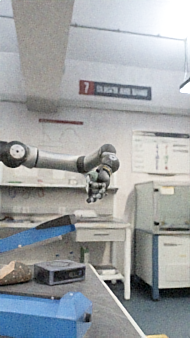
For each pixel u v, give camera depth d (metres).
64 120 4.142
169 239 3.417
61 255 3.950
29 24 2.069
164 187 3.446
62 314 0.523
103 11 3.165
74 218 0.591
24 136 4.016
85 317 0.547
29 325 0.531
